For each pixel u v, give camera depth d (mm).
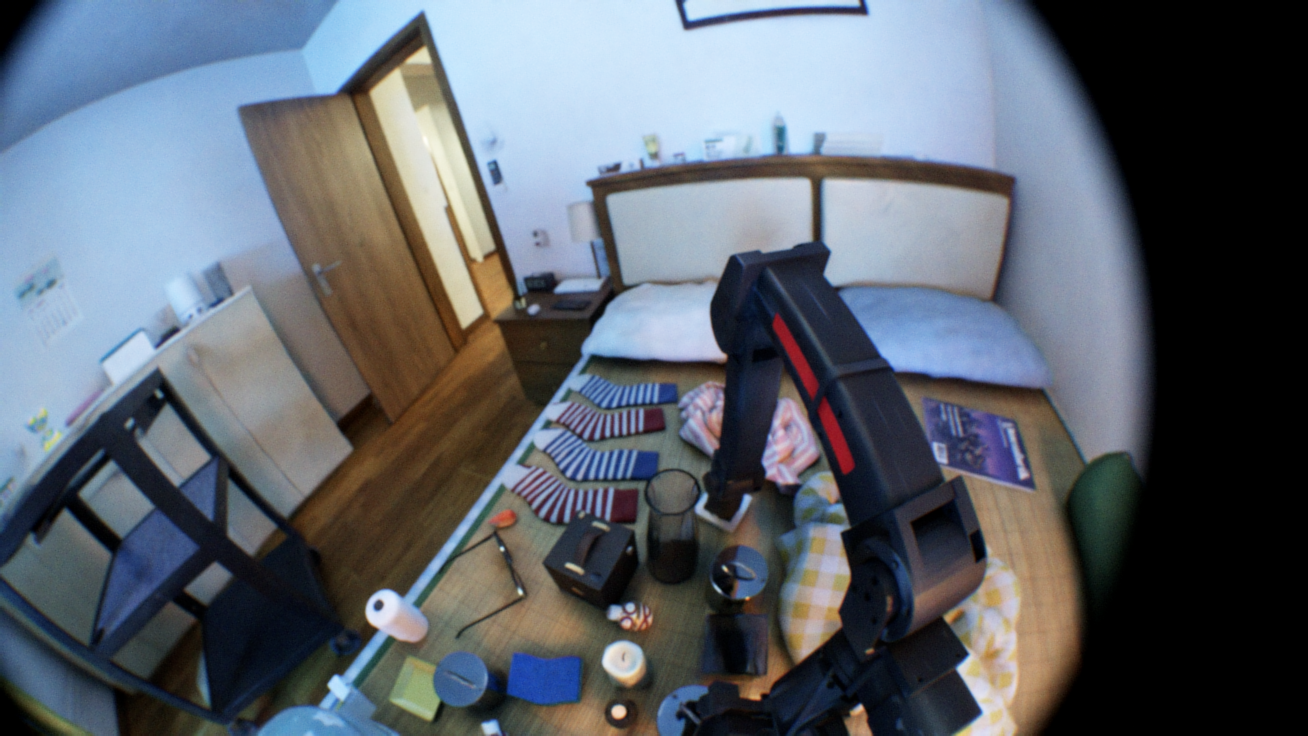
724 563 369
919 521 102
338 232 1623
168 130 918
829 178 690
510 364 2211
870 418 134
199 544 512
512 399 1881
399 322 2058
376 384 1898
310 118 1340
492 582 532
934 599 71
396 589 1069
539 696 335
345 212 1649
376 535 1313
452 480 1487
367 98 1665
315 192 1462
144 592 417
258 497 1048
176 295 1077
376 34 1193
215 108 1099
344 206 1638
